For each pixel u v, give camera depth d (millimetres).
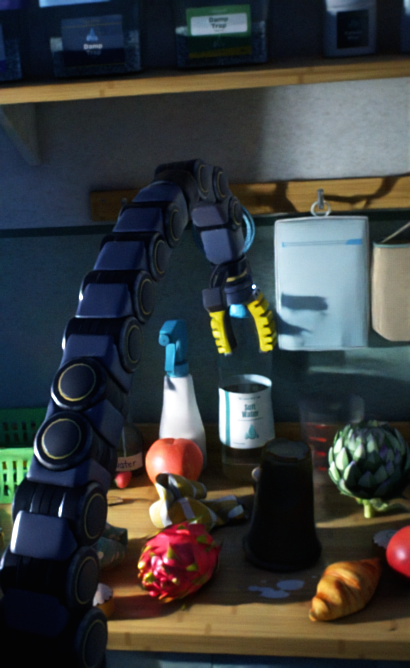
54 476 885
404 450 1320
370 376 1539
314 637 1129
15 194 1538
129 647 1174
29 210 1542
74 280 1568
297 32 1390
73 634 858
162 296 1552
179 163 1137
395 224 1455
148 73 1306
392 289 1426
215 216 1207
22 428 1652
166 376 1507
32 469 897
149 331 1576
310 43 1392
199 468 1465
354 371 1541
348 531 1339
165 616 1189
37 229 1550
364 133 1420
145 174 1493
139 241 1001
